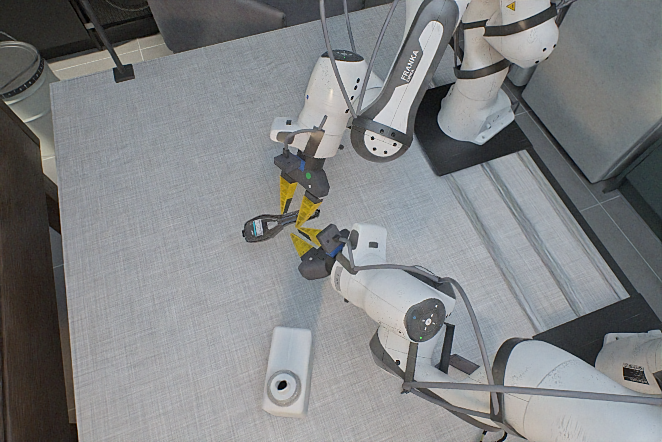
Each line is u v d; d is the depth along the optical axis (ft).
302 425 2.879
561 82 6.342
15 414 2.668
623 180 6.273
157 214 3.621
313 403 2.943
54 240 6.084
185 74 4.384
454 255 3.469
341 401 2.951
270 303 3.270
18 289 3.157
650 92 5.125
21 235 3.454
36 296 3.362
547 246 3.514
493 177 3.748
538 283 3.364
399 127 2.140
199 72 4.399
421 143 3.890
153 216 3.612
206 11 5.339
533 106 7.057
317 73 2.302
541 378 1.497
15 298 3.083
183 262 3.420
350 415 2.910
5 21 6.803
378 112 2.116
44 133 6.371
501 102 3.747
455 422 2.896
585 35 5.701
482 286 3.348
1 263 3.072
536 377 1.510
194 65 4.445
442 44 1.998
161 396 2.956
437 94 4.170
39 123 6.205
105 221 3.586
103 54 7.835
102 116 4.115
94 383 2.991
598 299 3.307
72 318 3.203
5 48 6.037
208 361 3.067
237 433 2.853
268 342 3.133
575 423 1.358
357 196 3.722
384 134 2.125
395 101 2.094
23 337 3.017
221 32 5.509
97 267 3.394
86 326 3.176
